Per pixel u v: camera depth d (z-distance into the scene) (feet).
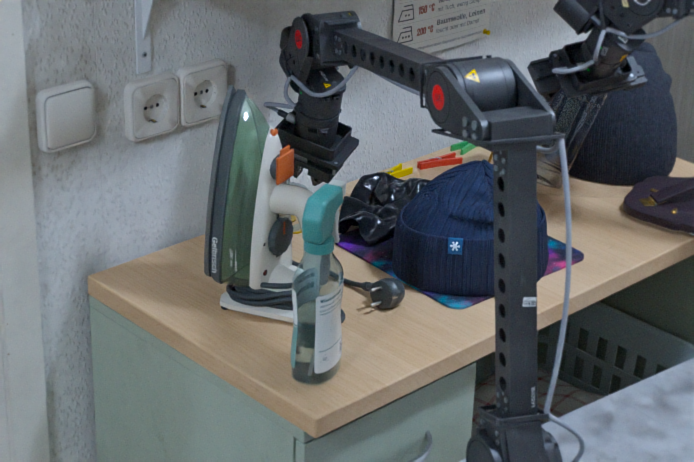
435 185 6.637
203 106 6.858
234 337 6.265
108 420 6.932
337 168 6.782
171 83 6.673
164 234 7.001
